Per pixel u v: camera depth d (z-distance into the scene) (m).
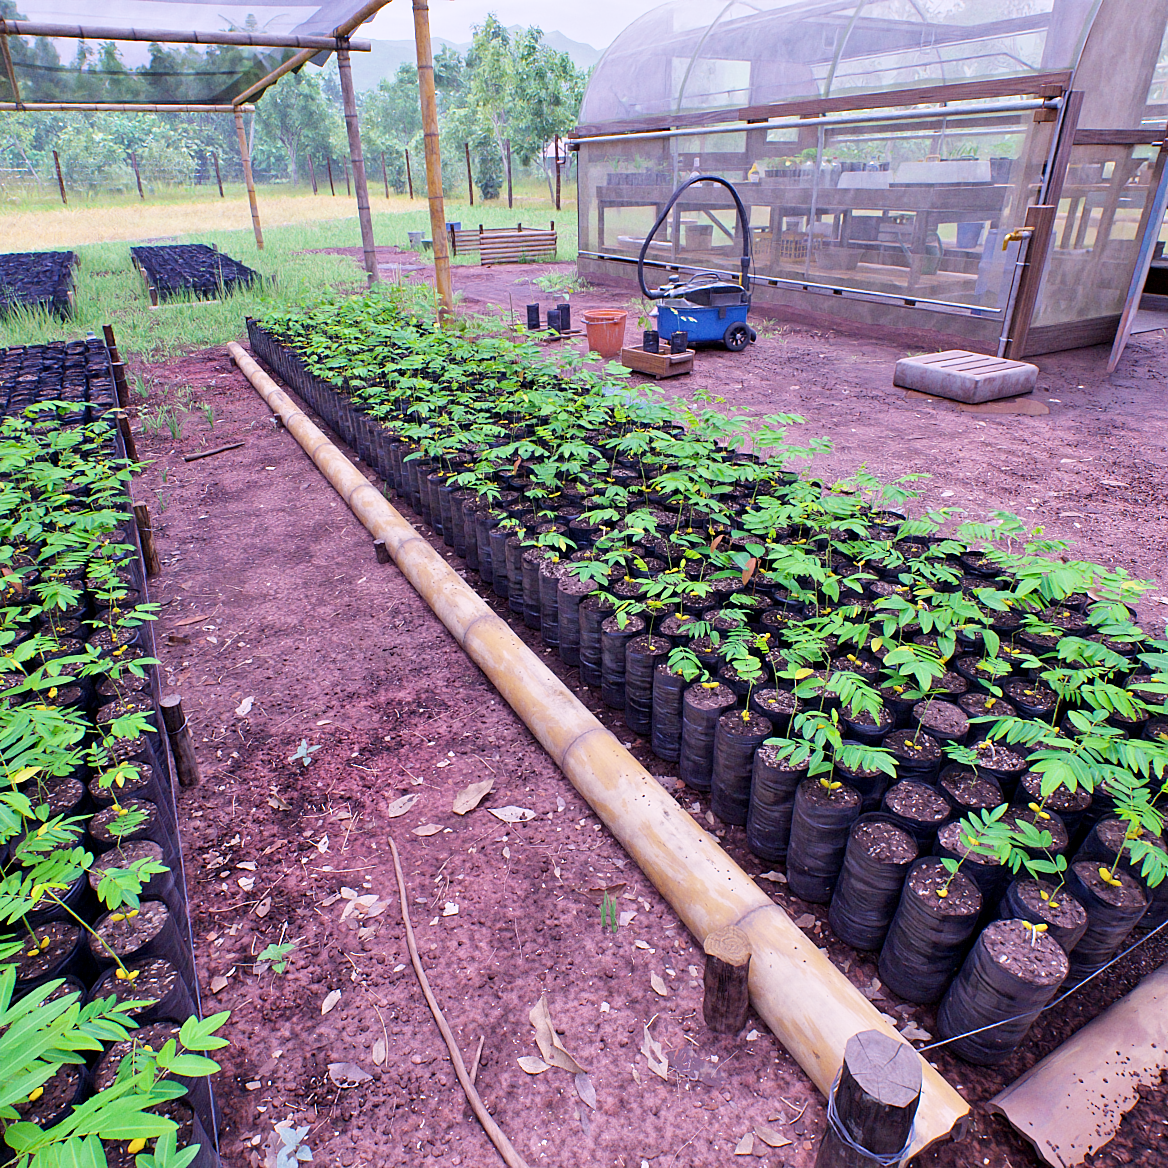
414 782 1.407
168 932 0.937
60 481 1.950
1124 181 4.404
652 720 1.444
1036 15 6.219
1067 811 1.067
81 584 1.717
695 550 1.704
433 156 5.132
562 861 1.240
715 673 1.428
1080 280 6.878
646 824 1.210
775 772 1.149
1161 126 5.937
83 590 1.703
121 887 0.856
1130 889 0.965
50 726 1.137
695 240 7.214
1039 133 4.703
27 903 0.771
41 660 1.451
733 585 1.661
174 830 1.232
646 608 1.584
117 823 1.019
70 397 3.215
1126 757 0.981
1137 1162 0.831
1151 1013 0.959
